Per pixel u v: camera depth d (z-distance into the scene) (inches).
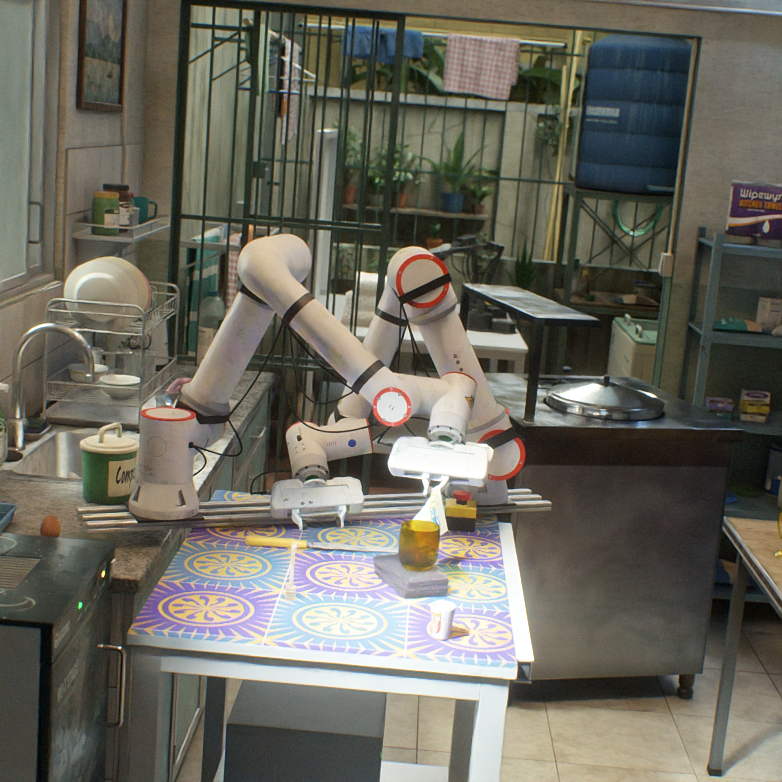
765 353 201.26
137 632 88.57
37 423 141.81
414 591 98.87
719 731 148.46
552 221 385.43
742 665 182.25
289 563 104.52
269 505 117.93
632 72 297.37
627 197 300.97
